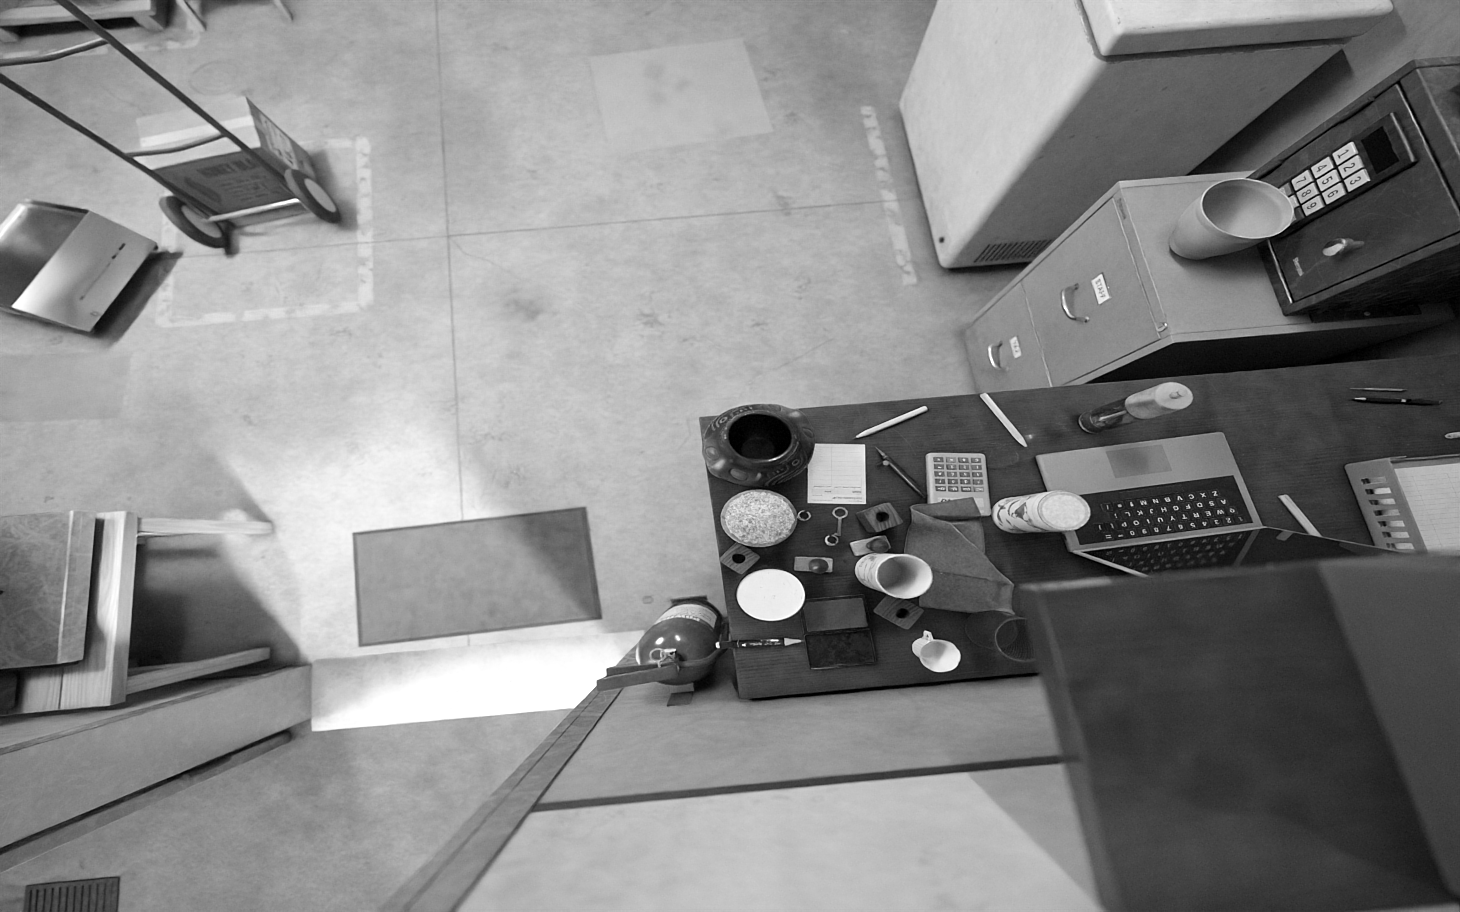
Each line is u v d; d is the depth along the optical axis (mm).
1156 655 336
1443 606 288
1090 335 1142
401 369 1694
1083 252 1125
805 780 537
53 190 1831
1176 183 1007
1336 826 317
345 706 1489
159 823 1437
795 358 1694
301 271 1764
